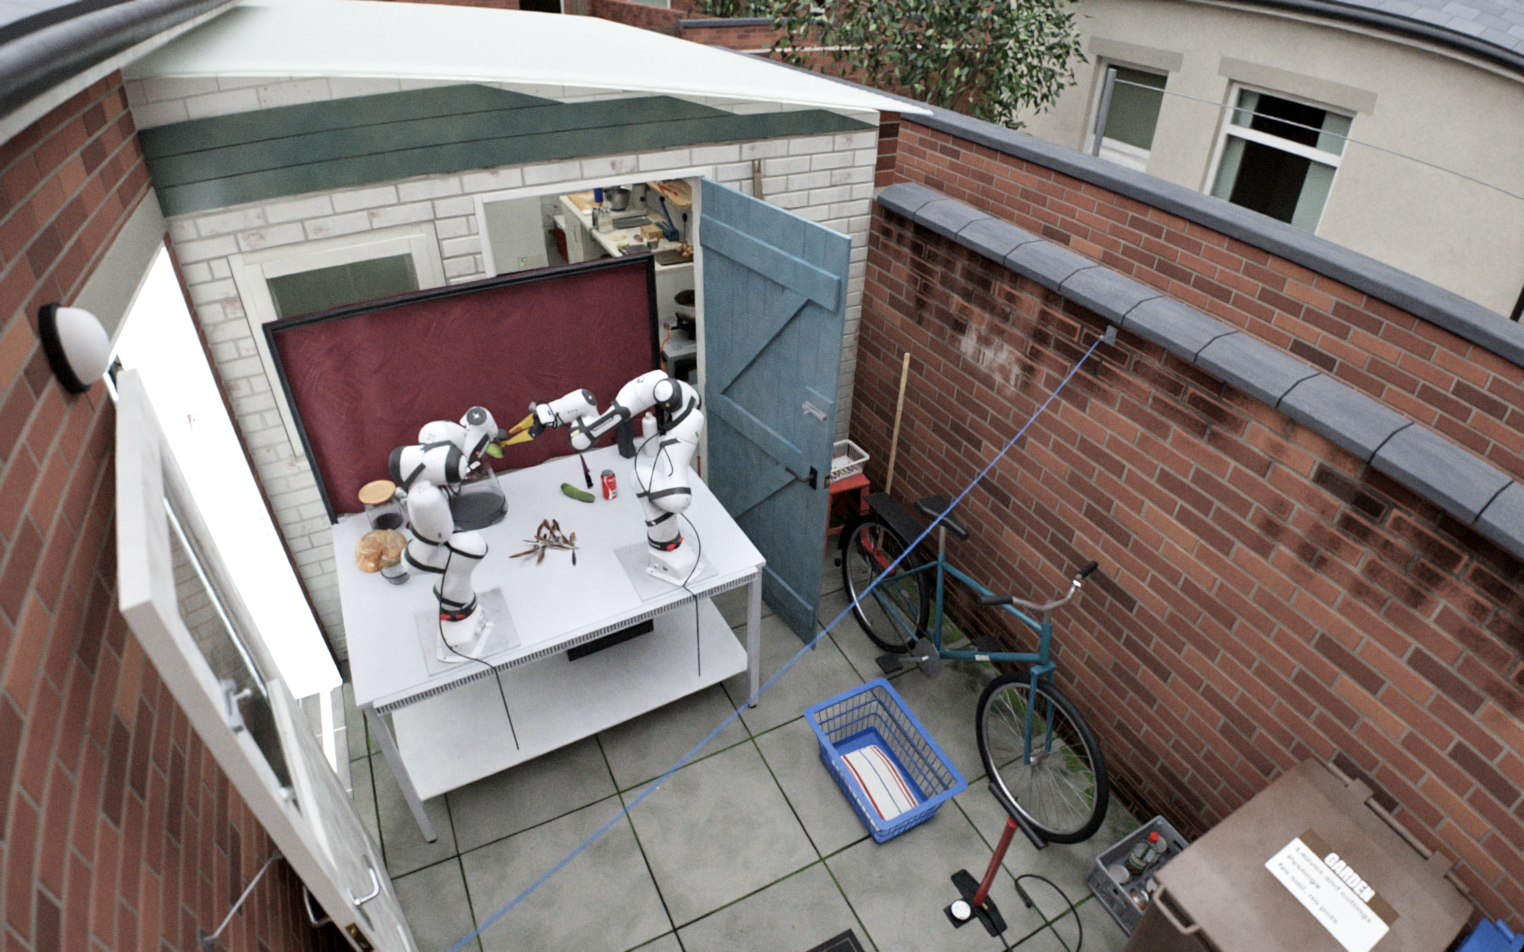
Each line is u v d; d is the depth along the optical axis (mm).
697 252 3402
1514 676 1595
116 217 1845
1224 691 2436
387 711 2347
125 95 2067
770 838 2897
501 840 2855
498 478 3291
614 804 2998
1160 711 2716
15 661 968
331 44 3502
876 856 2841
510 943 2540
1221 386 2206
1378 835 1800
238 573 2915
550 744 2949
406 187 2632
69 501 1280
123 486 1258
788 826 2939
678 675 3239
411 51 3117
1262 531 2193
